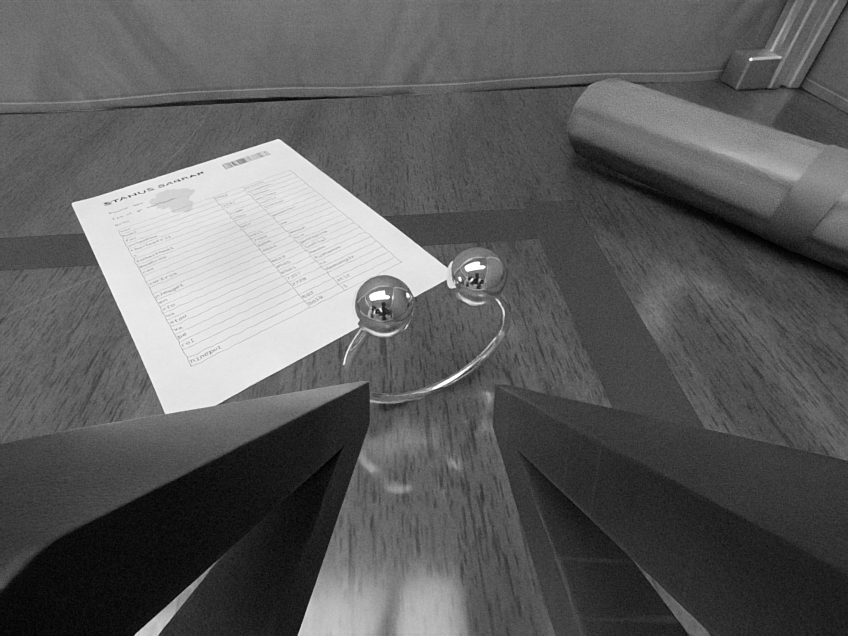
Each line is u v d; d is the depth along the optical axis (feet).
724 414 0.580
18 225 0.910
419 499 0.511
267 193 0.975
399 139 1.151
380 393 0.567
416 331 0.689
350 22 1.222
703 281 0.757
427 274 0.779
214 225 0.893
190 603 0.185
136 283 0.776
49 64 1.231
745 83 1.323
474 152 1.095
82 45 1.211
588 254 0.811
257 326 0.700
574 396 0.603
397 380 0.626
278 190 0.983
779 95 1.308
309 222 0.894
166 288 0.766
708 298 0.728
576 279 0.764
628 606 0.184
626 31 1.305
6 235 0.886
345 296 0.744
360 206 0.933
